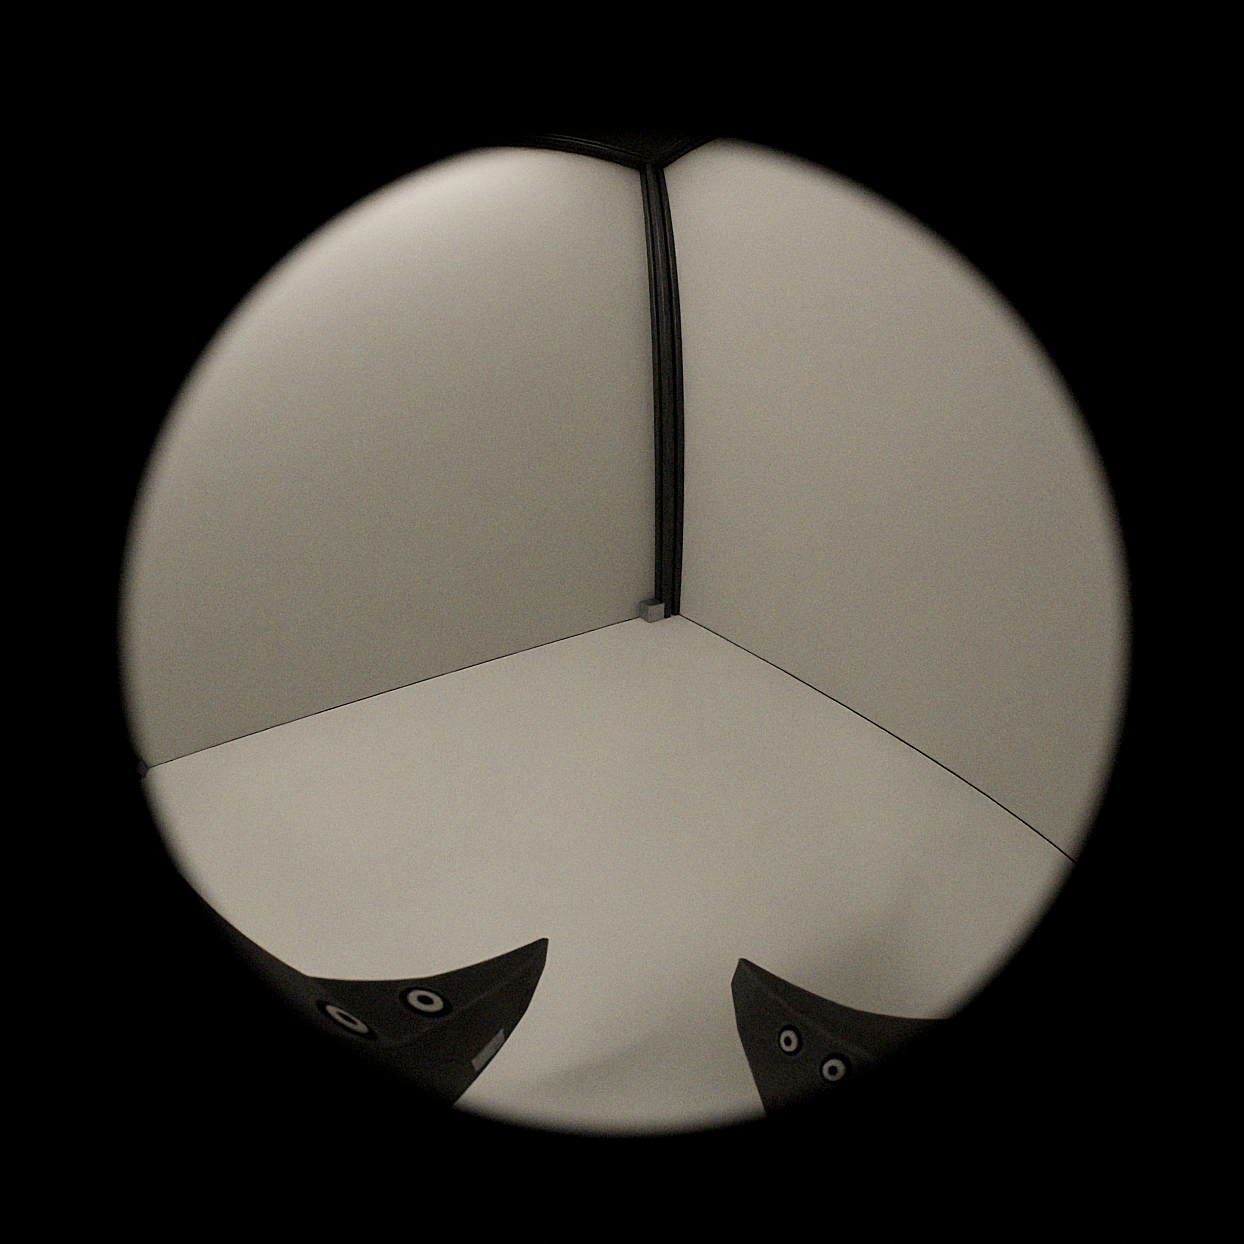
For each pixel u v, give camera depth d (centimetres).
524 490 32.0
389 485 23.9
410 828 16.8
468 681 33.8
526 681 33.8
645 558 44.6
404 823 17.1
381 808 17.8
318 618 24.0
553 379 27.8
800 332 18.0
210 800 9.7
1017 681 11.3
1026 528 8.9
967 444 11.0
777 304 17.9
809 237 9.7
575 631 43.2
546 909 13.2
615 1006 8.1
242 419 10.0
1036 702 9.5
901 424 15.2
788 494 27.2
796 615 30.7
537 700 30.9
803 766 21.7
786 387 22.4
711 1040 5.7
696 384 31.3
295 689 24.0
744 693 30.8
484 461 28.3
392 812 17.7
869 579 22.6
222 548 13.8
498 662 37.4
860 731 24.0
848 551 23.7
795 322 17.8
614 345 28.8
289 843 11.8
